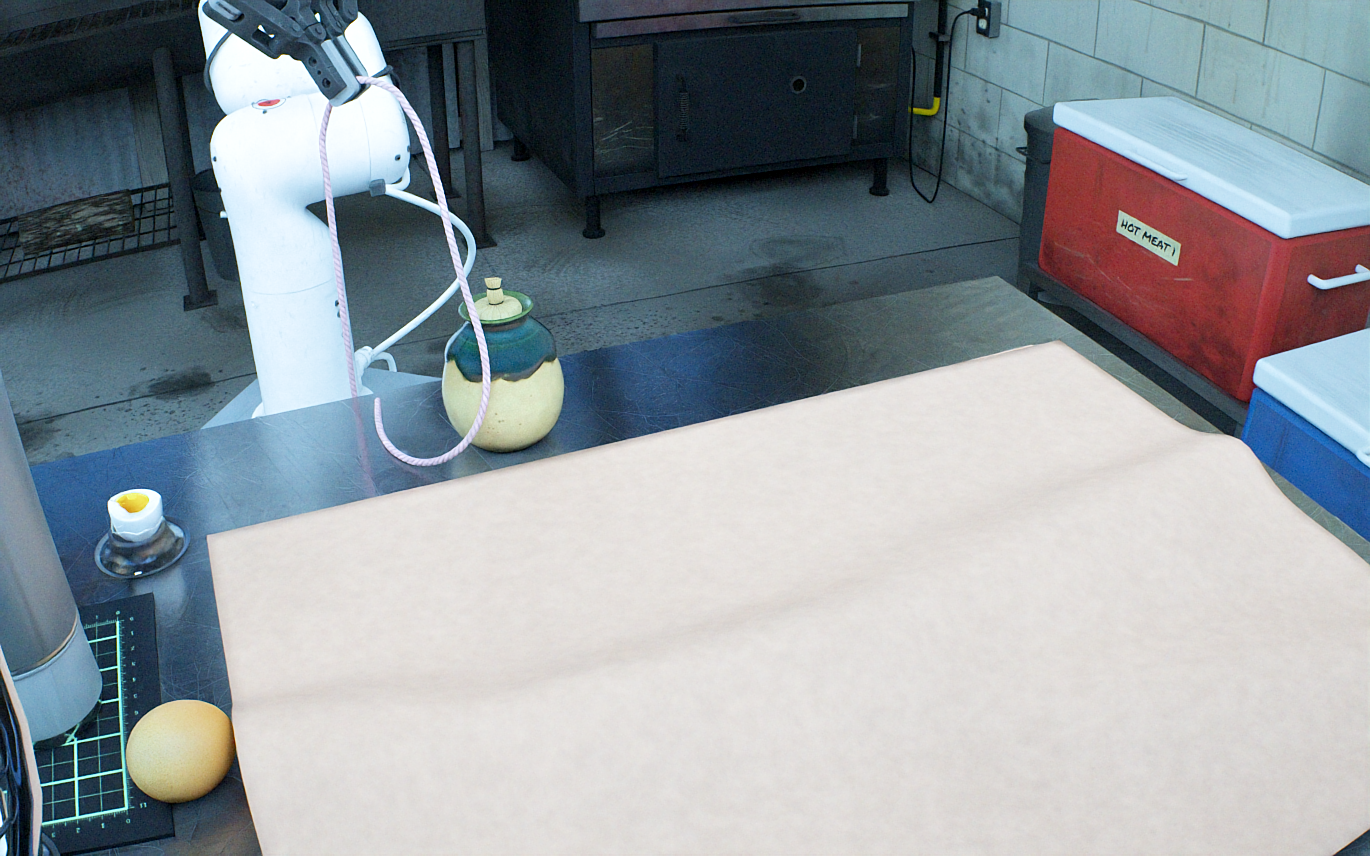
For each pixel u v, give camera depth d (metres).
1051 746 0.494
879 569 0.587
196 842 0.454
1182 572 0.592
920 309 0.898
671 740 0.491
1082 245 2.539
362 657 0.552
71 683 0.486
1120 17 2.842
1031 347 0.830
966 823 0.458
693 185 3.778
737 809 0.471
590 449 0.716
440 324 2.914
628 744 0.487
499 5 3.694
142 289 3.163
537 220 3.521
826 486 0.679
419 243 3.382
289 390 1.020
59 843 0.440
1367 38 2.103
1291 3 2.278
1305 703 0.495
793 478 0.687
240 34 0.622
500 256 3.283
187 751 0.453
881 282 3.115
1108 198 2.417
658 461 0.704
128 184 3.703
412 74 3.926
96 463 0.714
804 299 3.021
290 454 0.724
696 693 0.503
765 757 0.491
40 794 0.200
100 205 2.918
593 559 0.622
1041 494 0.650
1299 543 0.615
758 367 0.818
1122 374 0.808
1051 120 2.807
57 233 2.888
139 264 3.329
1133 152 2.268
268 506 0.674
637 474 0.692
